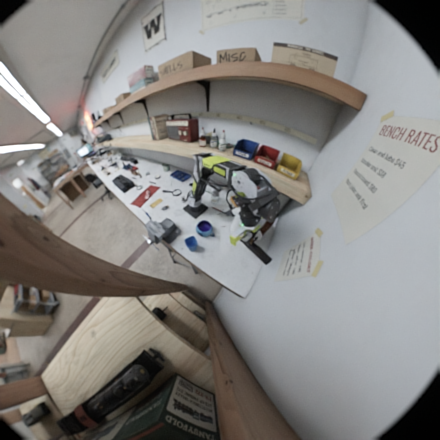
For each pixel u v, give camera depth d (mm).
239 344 226
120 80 531
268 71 146
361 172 96
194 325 427
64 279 70
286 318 165
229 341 251
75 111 1450
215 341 220
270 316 222
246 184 242
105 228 1798
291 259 312
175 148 649
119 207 2121
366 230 75
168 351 163
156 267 1412
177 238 683
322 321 82
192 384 103
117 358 126
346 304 62
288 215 563
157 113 772
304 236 301
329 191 229
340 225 149
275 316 204
